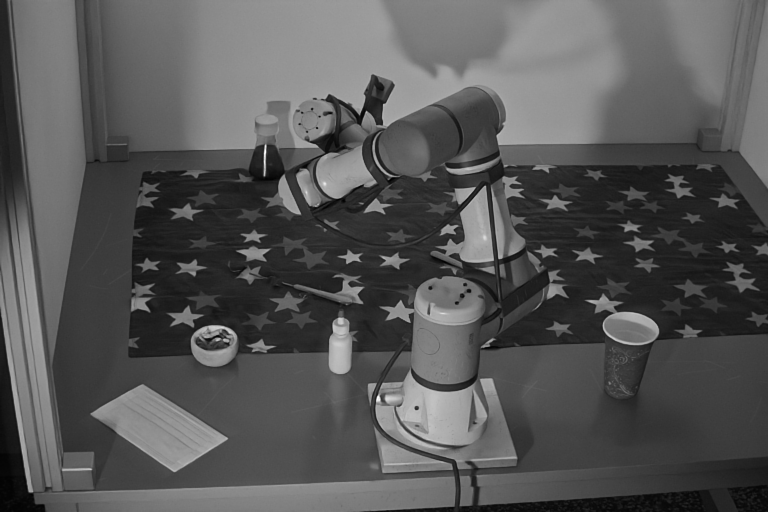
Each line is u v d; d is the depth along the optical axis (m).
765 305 2.070
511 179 2.411
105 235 2.171
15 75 1.321
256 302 2.013
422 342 1.653
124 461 1.672
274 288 2.050
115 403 1.773
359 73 2.420
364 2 2.347
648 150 2.551
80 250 2.126
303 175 1.734
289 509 1.688
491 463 1.692
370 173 1.654
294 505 1.685
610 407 1.821
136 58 2.346
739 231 2.280
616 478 1.733
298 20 2.349
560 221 2.280
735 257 2.200
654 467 1.719
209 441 1.714
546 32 2.423
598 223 2.281
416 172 1.604
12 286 1.447
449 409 1.683
